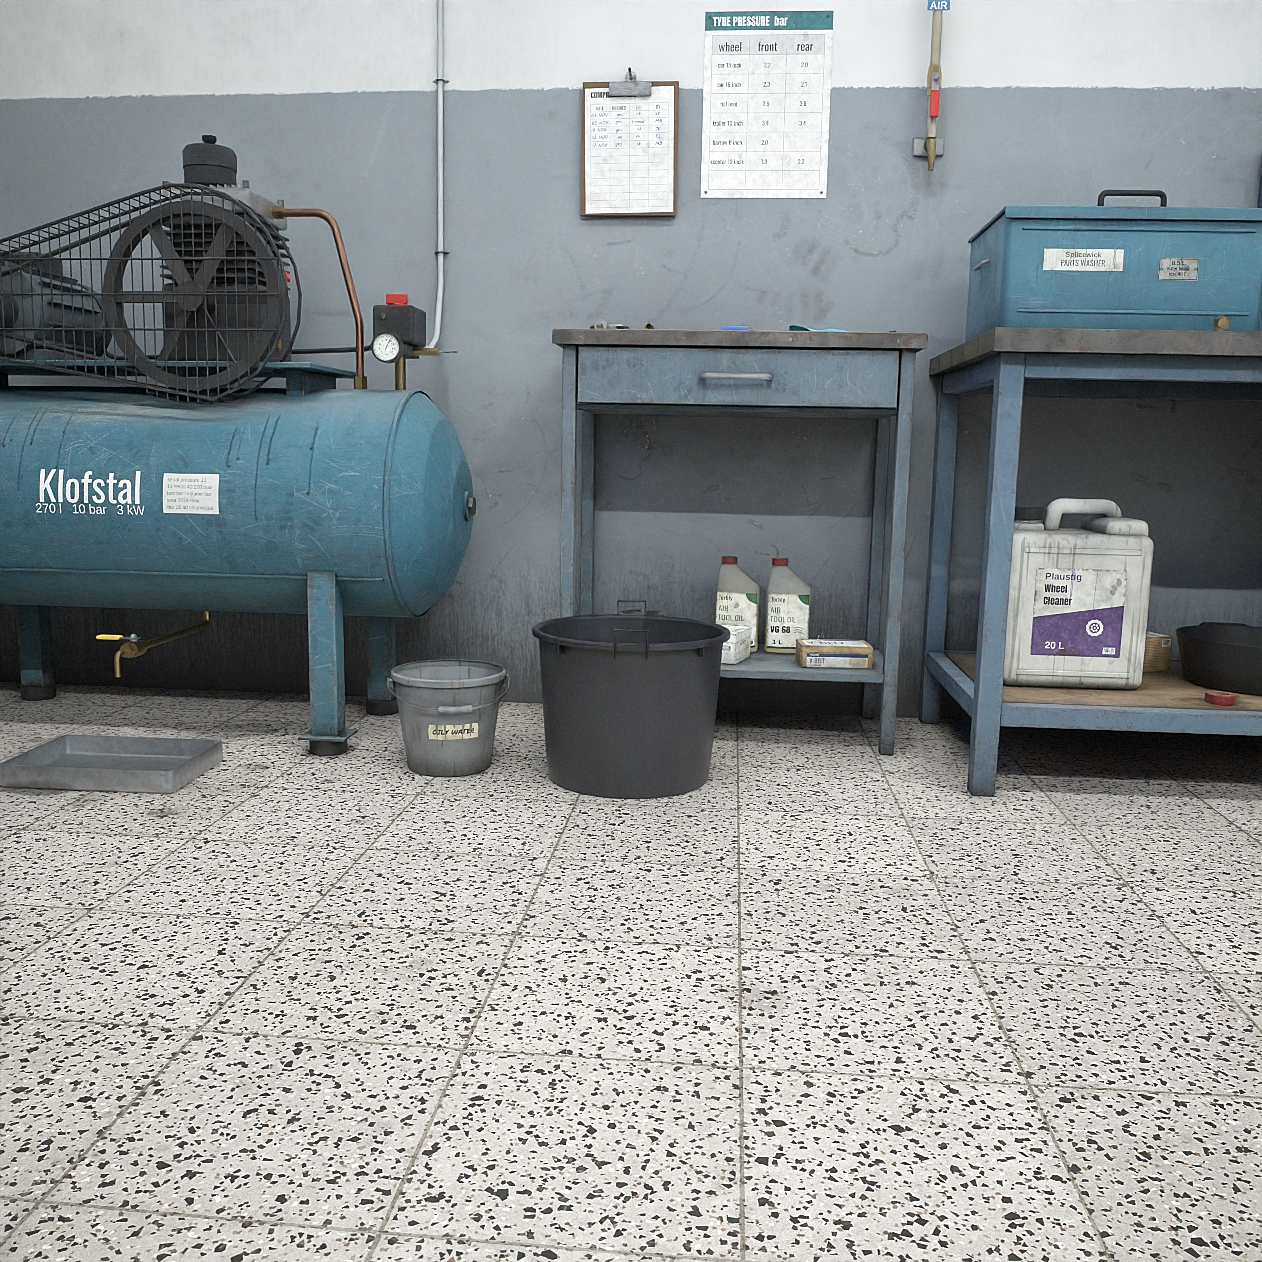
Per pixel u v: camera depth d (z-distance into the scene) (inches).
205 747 92.31
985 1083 46.71
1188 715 84.58
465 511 98.05
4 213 113.25
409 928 60.90
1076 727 85.46
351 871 68.93
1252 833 79.13
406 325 95.18
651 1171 40.58
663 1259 36.08
